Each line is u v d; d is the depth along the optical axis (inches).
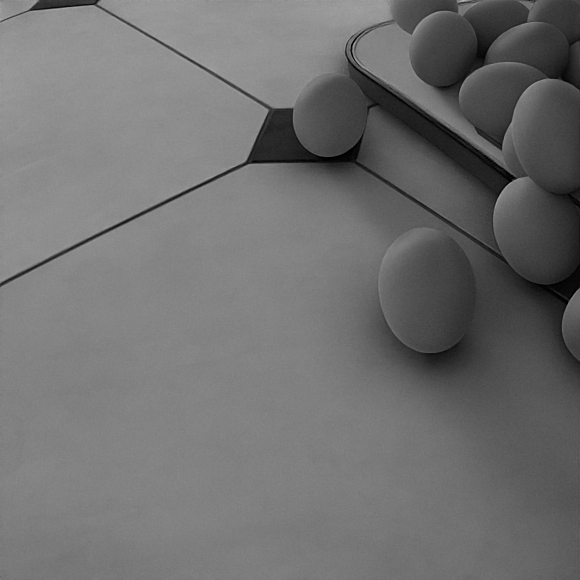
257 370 13.73
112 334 14.49
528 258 14.21
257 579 10.88
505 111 16.50
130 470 12.31
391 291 13.23
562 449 12.21
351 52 20.88
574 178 13.67
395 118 19.48
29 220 17.11
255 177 17.86
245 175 17.93
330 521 11.52
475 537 11.19
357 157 18.29
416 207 16.84
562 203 14.22
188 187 17.69
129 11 25.19
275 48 22.55
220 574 10.95
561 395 13.01
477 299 14.76
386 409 13.00
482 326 14.25
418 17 20.28
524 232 14.18
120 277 15.61
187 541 11.36
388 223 16.49
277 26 23.67
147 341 14.33
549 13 18.33
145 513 11.73
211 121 19.70
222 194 17.44
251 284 15.31
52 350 14.25
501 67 16.62
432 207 16.82
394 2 20.89
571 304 13.03
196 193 17.51
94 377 13.74
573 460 12.04
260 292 15.14
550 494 11.62
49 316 14.89
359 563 10.99
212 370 13.77
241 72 21.55
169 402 13.29
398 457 12.30
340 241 16.12
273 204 17.10
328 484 12.00
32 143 19.45
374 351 13.94
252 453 12.48
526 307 14.55
